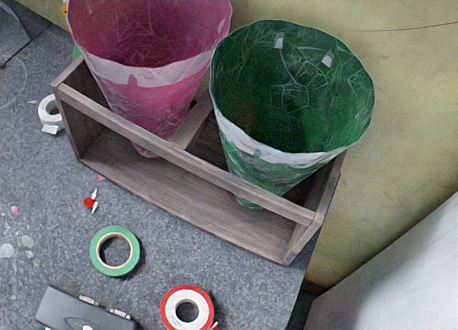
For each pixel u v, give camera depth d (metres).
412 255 0.696
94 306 0.406
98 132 0.558
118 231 0.495
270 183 0.466
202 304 0.476
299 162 0.394
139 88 0.390
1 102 0.517
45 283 0.404
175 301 0.462
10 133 0.498
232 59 0.463
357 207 0.833
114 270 0.458
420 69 0.546
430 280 0.578
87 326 0.385
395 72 0.561
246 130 0.579
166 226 0.546
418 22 0.496
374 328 0.677
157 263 0.505
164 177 0.580
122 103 0.424
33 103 0.548
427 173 0.698
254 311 0.523
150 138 0.420
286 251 0.578
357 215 0.857
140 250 0.505
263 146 0.366
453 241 0.575
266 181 0.459
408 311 0.590
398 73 0.561
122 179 0.545
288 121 0.588
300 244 0.504
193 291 0.482
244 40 0.465
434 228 0.666
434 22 0.490
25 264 0.403
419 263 0.649
